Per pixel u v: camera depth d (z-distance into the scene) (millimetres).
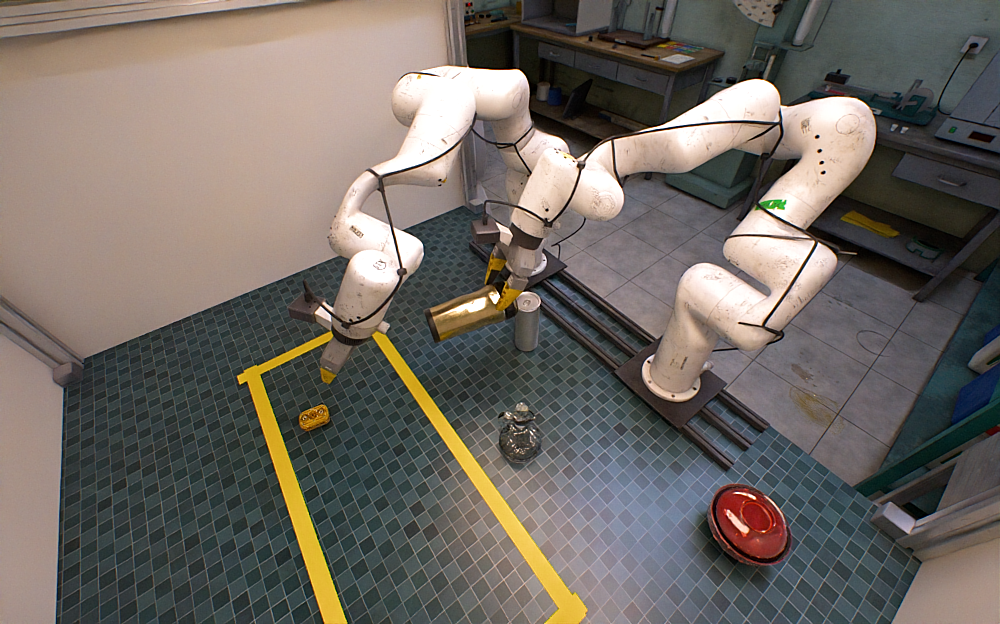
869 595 643
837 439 1756
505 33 4523
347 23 944
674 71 2762
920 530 653
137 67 777
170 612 642
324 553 697
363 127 1102
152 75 796
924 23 2193
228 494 769
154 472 801
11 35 645
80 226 859
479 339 1029
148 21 752
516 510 741
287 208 1100
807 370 2010
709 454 801
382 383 940
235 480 788
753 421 840
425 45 1079
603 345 1009
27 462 742
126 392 934
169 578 675
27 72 700
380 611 639
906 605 620
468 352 1000
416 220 1388
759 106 583
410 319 1082
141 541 715
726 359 2066
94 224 871
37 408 834
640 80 2967
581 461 803
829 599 640
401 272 563
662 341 827
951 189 2019
